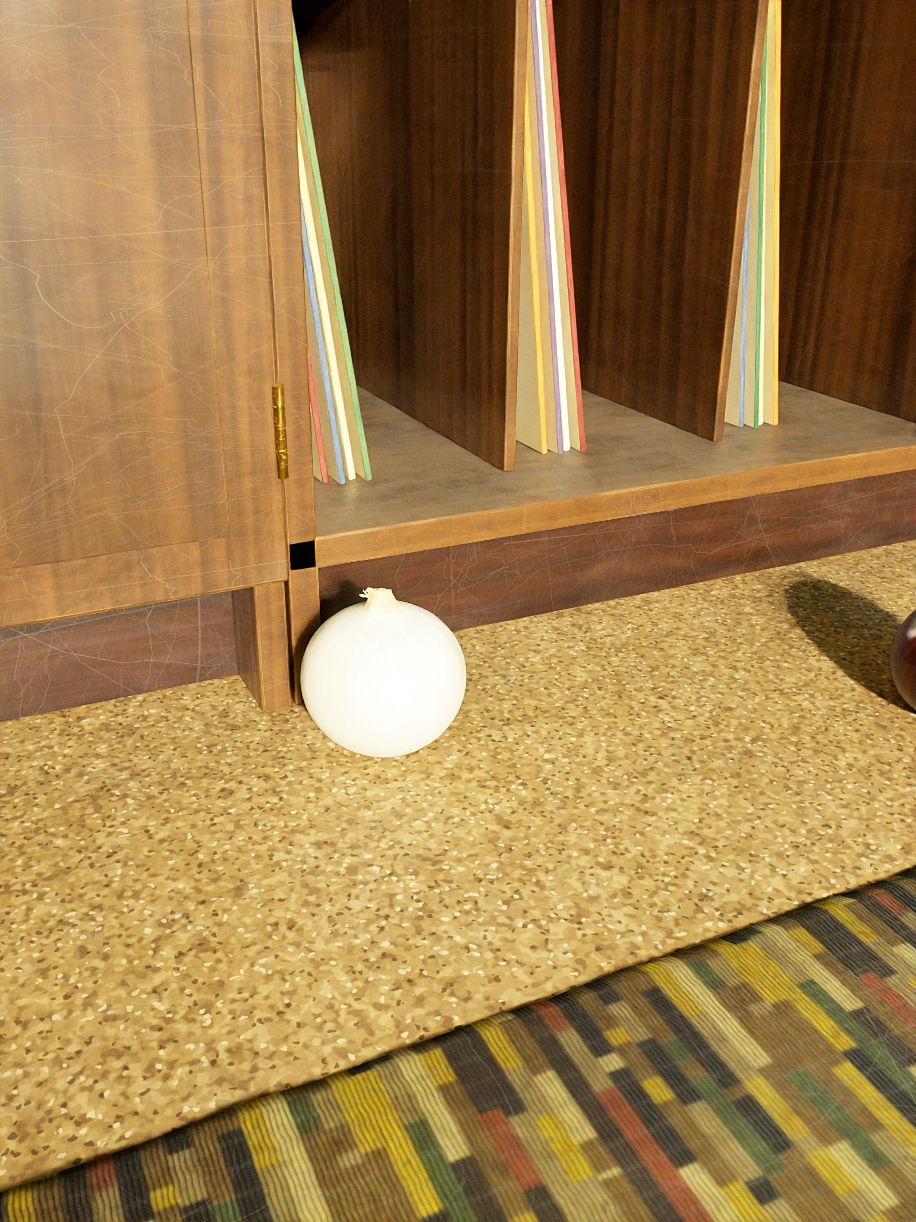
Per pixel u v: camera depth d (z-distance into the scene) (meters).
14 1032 0.409
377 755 0.561
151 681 0.641
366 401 0.864
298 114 0.594
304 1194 0.344
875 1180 0.351
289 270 0.537
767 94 0.712
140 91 0.463
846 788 0.559
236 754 0.584
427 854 0.508
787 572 0.815
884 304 0.822
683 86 0.730
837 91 0.828
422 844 0.514
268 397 0.536
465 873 0.495
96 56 0.451
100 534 0.524
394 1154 0.358
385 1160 0.356
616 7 0.779
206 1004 0.423
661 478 0.693
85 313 0.485
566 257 0.685
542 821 0.531
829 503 0.821
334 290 0.630
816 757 0.585
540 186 0.662
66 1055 0.400
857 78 0.809
